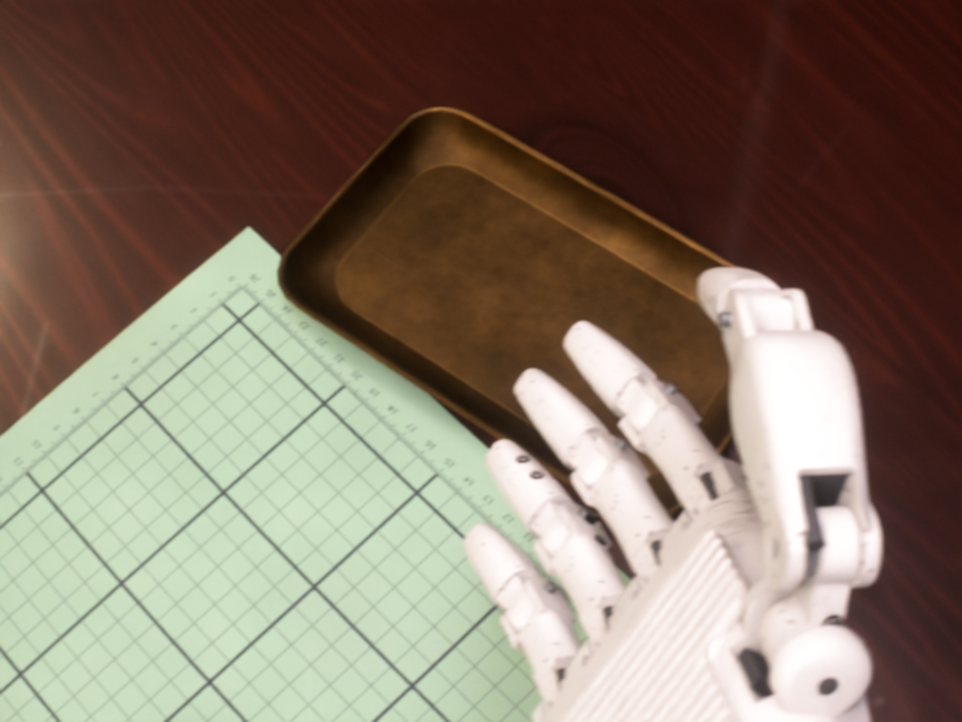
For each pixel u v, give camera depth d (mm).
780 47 579
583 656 313
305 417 507
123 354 521
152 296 535
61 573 483
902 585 473
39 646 471
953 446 496
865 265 531
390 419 505
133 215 552
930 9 588
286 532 487
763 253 534
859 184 547
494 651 466
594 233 535
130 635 472
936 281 527
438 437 502
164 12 600
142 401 512
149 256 543
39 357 525
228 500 493
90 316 532
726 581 259
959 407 503
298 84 578
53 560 485
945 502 486
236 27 593
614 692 276
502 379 508
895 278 528
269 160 561
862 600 472
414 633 470
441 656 466
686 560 276
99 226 550
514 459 372
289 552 484
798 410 234
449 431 503
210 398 512
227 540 487
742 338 258
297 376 514
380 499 492
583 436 357
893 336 517
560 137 561
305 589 478
